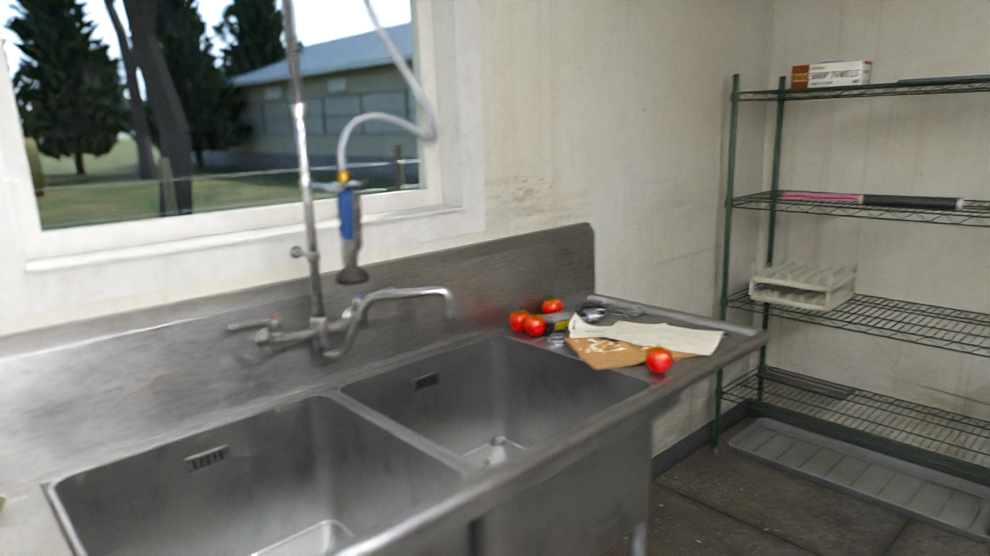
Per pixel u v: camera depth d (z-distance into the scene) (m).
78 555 0.921
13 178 1.167
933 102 2.440
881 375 2.753
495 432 1.864
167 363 1.260
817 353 2.935
